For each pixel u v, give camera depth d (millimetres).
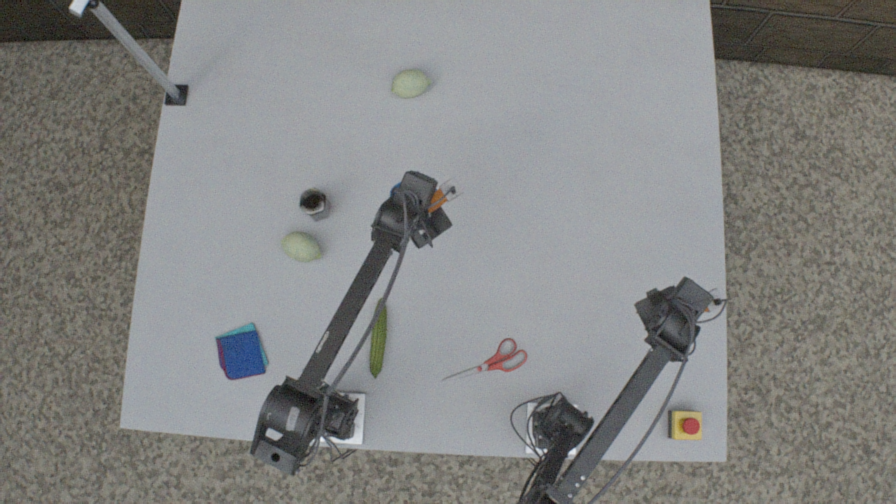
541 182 1718
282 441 1107
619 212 1700
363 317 1651
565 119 1753
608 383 1612
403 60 1792
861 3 2180
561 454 1314
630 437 1585
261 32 1815
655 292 1317
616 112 1756
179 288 1670
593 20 1813
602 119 1752
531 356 1628
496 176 1722
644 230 1689
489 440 1587
